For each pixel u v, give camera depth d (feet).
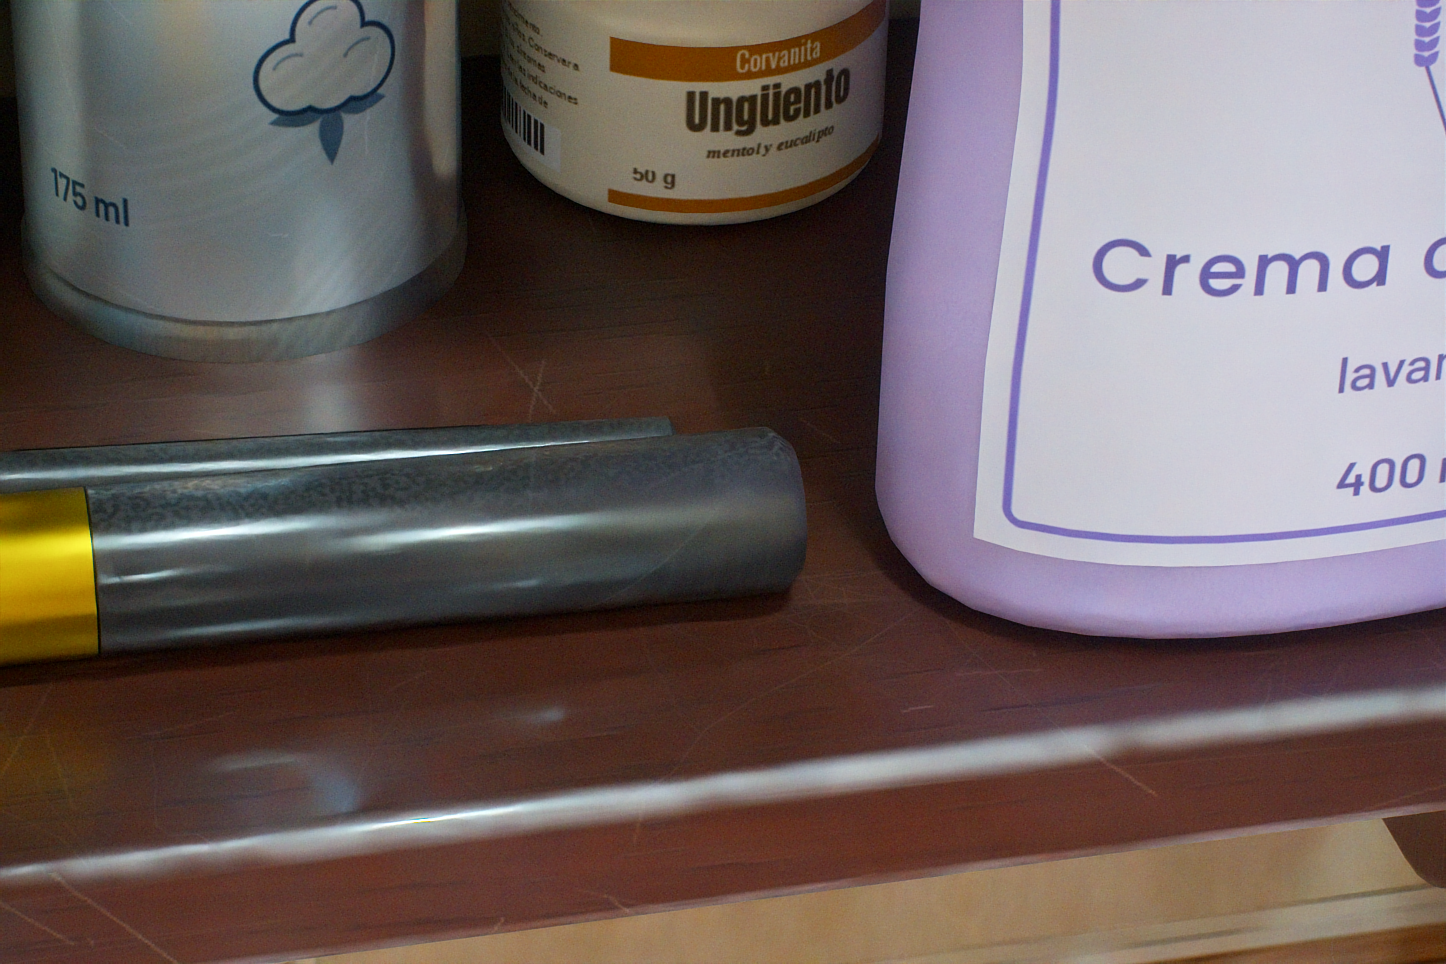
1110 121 1.321
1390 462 1.395
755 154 1.636
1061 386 1.371
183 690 1.399
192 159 1.527
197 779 1.360
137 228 1.548
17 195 1.669
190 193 1.534
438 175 1.587
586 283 1.623
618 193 1.647
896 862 1.396
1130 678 1.417
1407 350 1.373
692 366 1.575
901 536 1.449
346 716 1.390
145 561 1.382
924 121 1.375
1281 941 2.160
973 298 1.374
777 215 1.660
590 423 1.494
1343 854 2.138
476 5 1.772
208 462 1.464
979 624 1.441
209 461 1.464
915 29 1.805
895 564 1.470
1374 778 1.425
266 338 1.566
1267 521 1.396
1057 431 1.380
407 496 1.401
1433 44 1.314
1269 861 2.129
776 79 1.622
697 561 1.418
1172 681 1.417
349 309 1.575
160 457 1.463
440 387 1.559
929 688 1.410
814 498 1.503
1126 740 1.394
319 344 1.574
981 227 1.361
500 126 1.725
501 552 1.403
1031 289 1.358
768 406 1.553
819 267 1.637
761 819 1.374
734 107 1.623
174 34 1.500
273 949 1.356
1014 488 1.397
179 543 1.384
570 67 1.630
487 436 1.484
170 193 1.536
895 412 1.432
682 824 1.367
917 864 1.399
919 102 1.381
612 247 1.646
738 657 1.422
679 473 1.417
